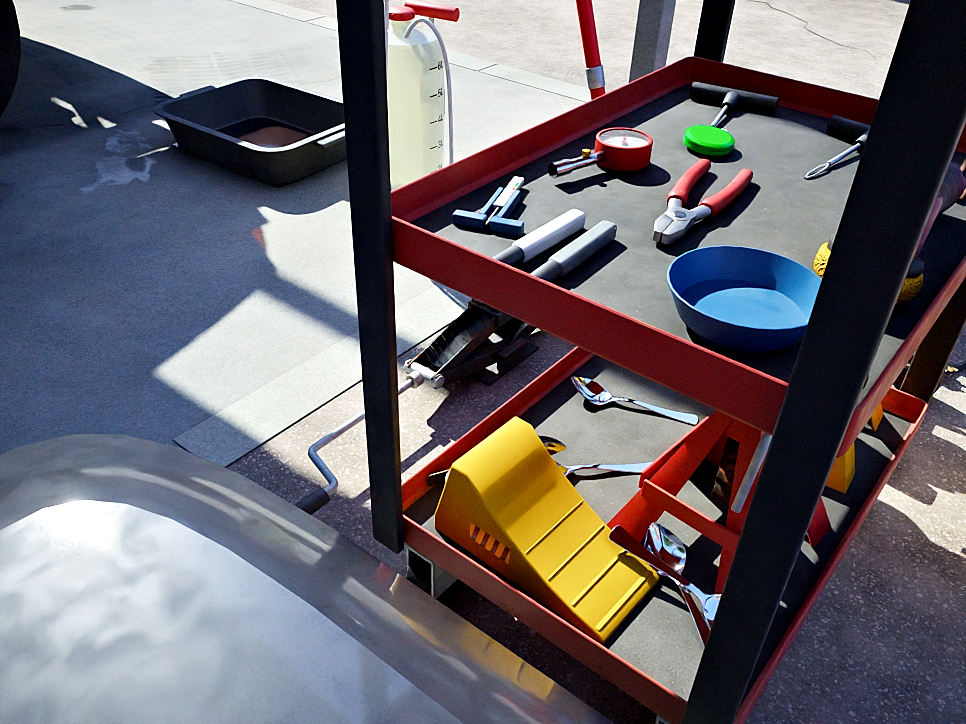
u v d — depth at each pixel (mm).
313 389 1243
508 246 668
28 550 602
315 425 1183
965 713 856
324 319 1399
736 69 972
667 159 819
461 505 808
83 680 519
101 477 683
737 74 974
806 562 842
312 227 1660
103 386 1239
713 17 968
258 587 582
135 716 500
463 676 552
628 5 3173
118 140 1982
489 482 791
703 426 786
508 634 915
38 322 1367
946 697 870
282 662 534
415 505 888
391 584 633
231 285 1476
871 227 396
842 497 917
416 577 885
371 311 684
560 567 785
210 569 593
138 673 524
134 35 2667
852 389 441
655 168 801
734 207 738
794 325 565
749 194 760
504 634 915
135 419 1182
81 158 1893
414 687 525
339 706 511
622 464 943
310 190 1795
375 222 628
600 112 883
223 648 540
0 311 1389
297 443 1152
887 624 941
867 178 387
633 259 657
